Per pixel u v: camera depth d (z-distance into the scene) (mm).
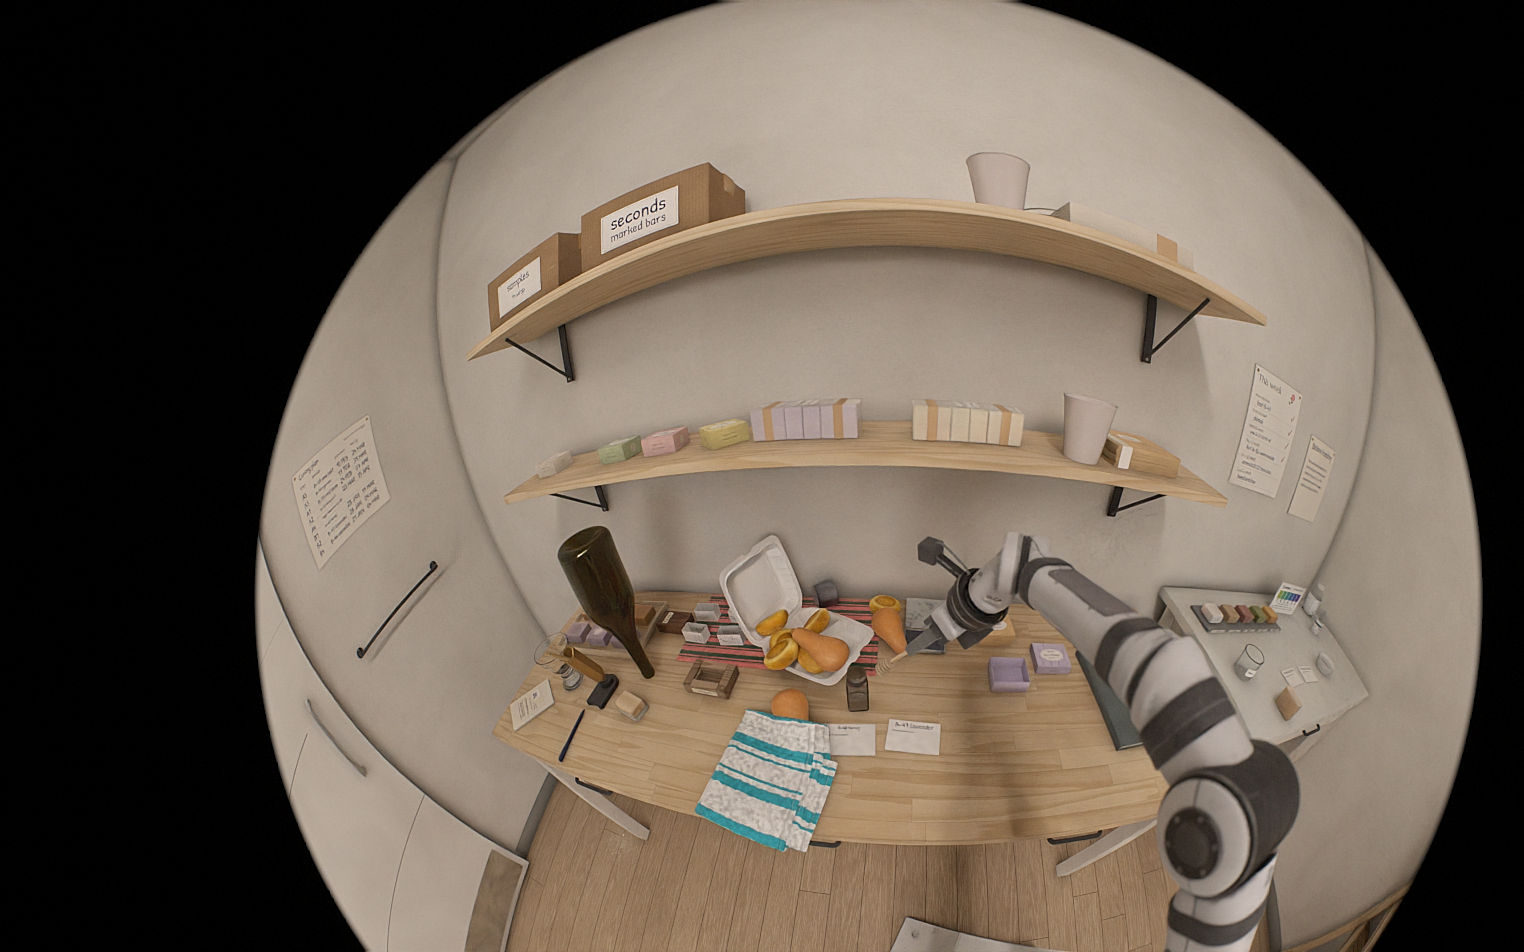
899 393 647
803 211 290
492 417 639
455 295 338
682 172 239
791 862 1076
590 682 724
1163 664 156
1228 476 626
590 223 261
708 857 1062
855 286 520
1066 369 573
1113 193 300
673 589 1002
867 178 372
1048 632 839
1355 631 502
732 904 934
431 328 355
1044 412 636
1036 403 627
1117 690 187
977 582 380
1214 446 592
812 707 699
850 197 401
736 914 907
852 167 355
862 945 847
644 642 816
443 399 544
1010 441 539
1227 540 734
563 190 267
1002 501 769
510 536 914
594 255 304
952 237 384
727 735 644
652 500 822
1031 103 186
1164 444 624
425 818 429
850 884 1019
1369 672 406
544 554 955
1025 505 769
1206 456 613
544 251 271
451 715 693
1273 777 88
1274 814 76
